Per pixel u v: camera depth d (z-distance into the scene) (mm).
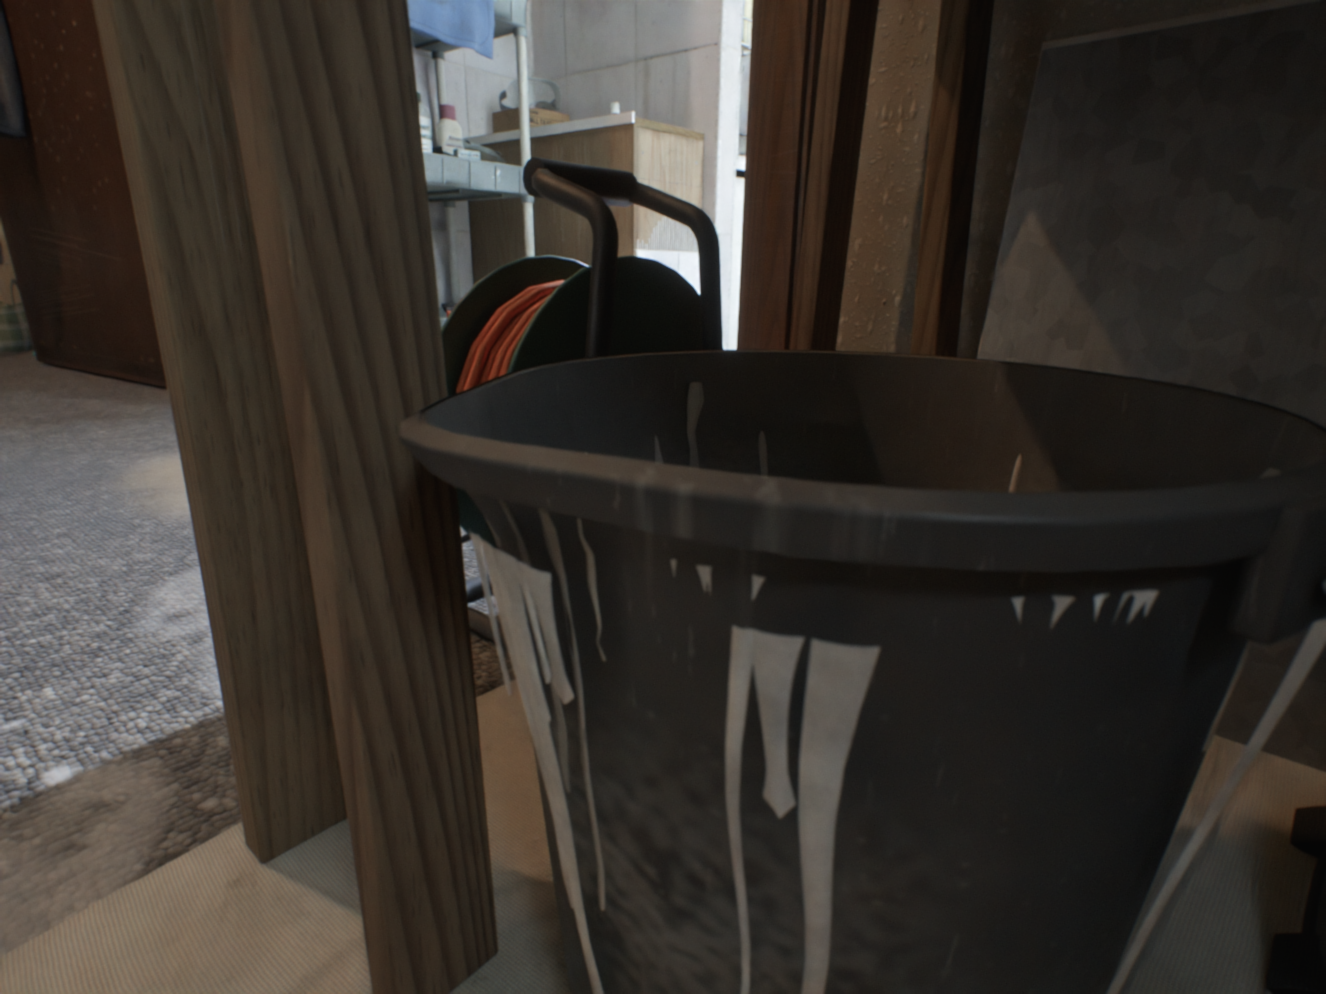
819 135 559
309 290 200
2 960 298
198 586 634
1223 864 355
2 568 665
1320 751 424
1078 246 486
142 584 637
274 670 323
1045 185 497
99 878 338
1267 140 425
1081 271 486
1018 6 530
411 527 236
